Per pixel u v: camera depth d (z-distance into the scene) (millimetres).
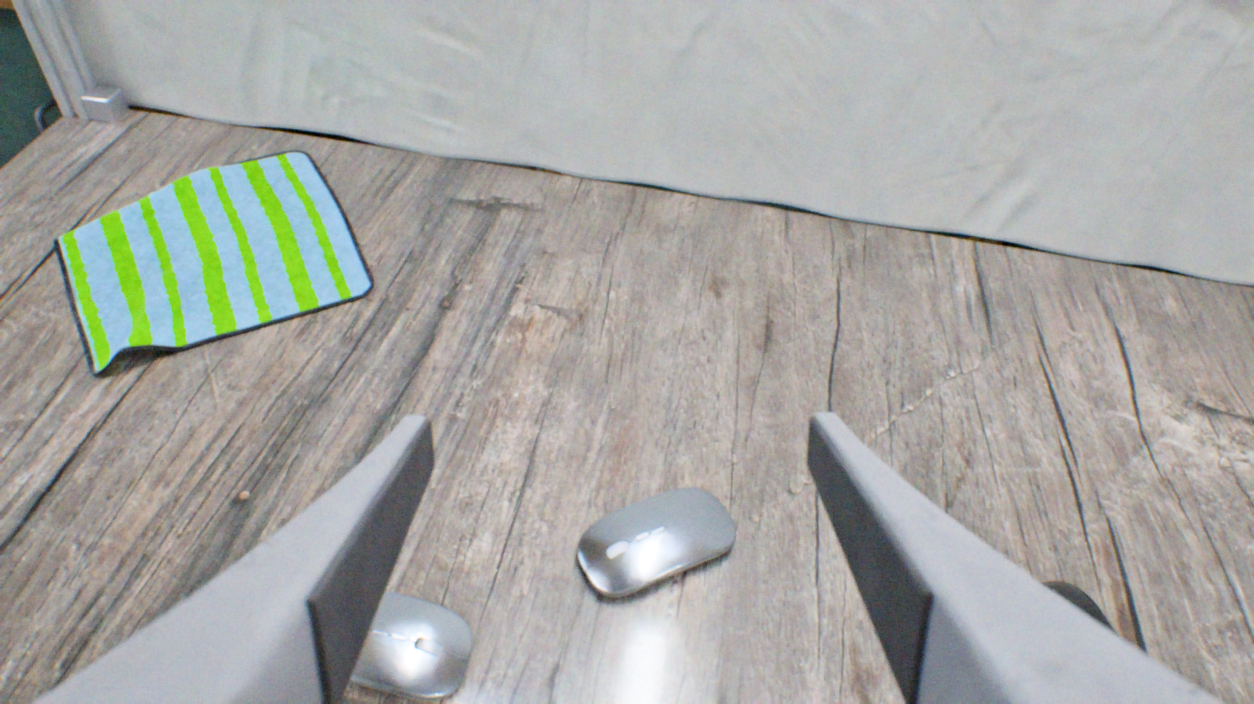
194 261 685
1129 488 628
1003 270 802
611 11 709
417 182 806
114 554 509
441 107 799
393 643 466
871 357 700
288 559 93
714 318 714
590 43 733
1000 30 677
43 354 613
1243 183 749
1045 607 83
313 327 660
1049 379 703
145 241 707
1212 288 818
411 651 466
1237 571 583
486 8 724
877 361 697
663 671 495
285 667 81
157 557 511
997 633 79
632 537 531
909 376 688
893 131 756
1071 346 735
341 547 97
